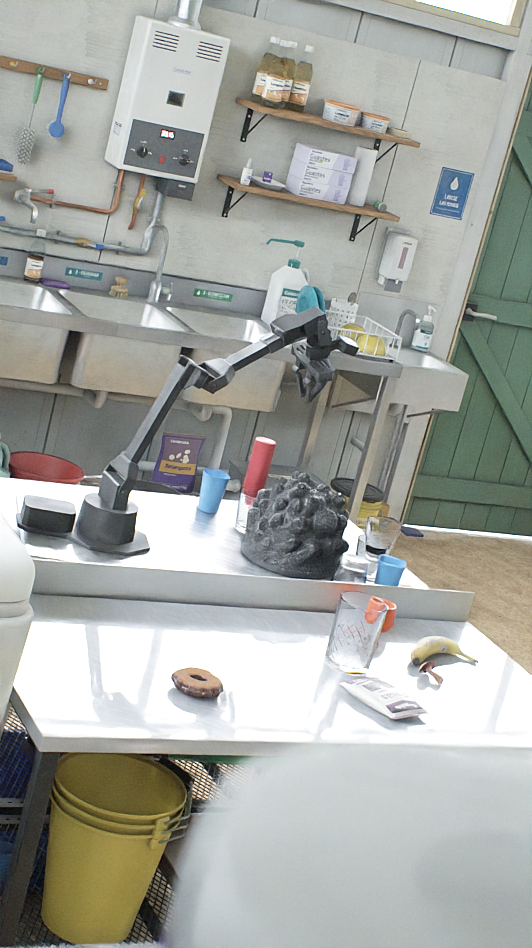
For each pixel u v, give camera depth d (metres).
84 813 3.031
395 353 6.993
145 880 3.134
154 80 6.063
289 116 6.273
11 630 2.742
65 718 2.880
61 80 6.065
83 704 2.950
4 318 5.752
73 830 3.060
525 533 7.920
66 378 6.065
